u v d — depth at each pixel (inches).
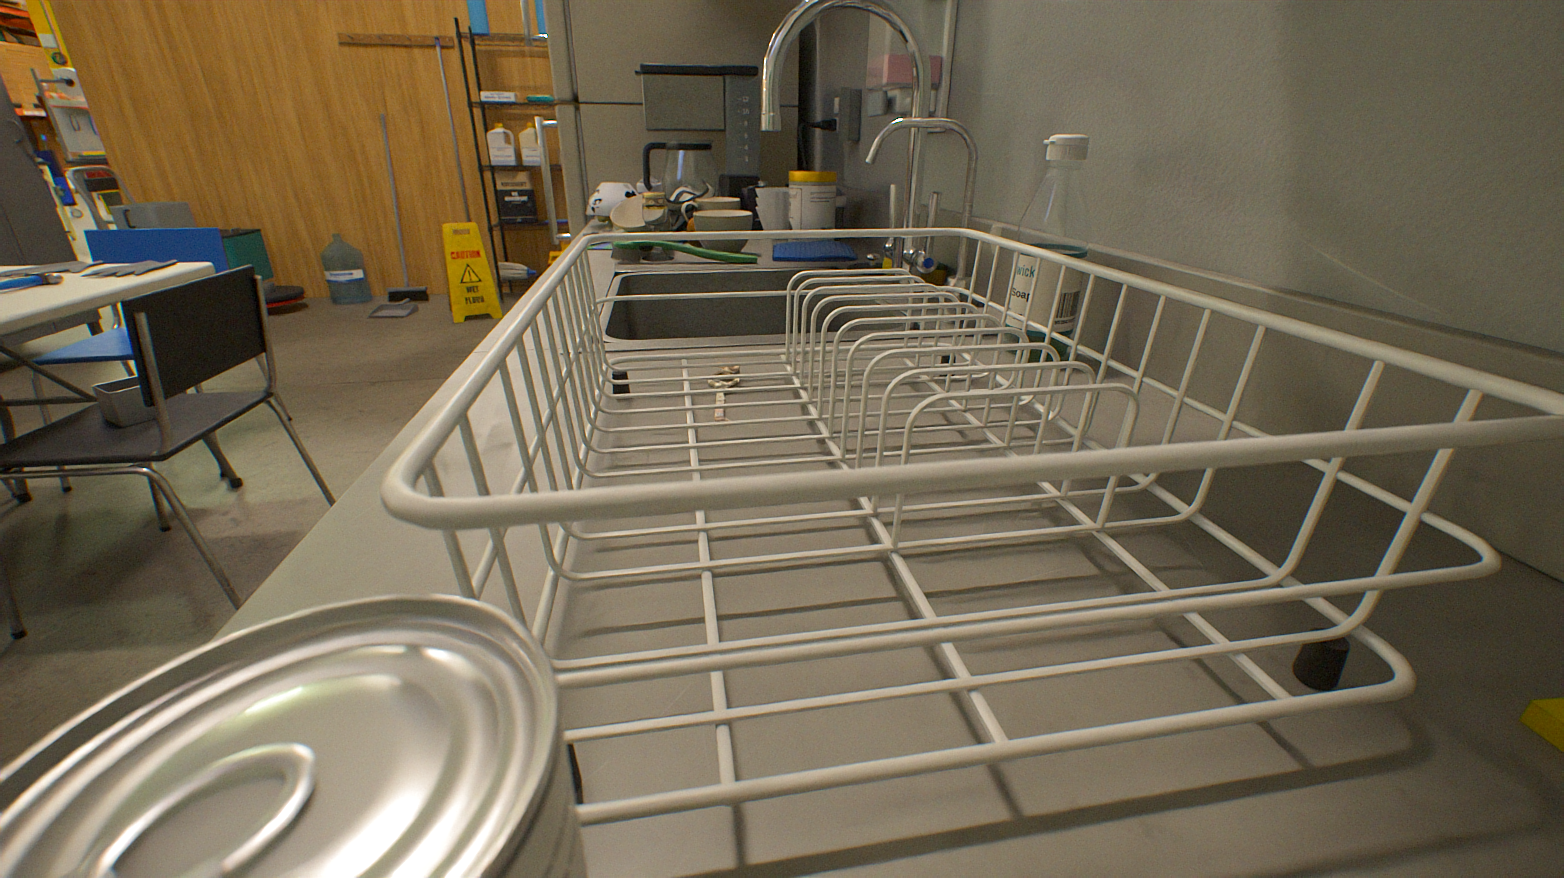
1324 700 8.18
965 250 27.66
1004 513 14.08
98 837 3.31
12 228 129.20
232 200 177.57
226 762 3.60
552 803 3.65
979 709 8.22
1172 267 20.66
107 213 401.40
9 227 128.62
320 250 185.93
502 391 20.80
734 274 40.63
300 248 184.87
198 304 58.65
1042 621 6.61
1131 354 22.71
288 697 4.12
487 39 173.31
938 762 7.35
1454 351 13.30
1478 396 8.03
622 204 47.08
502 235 191.08
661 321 40.86
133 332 52.03
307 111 172.69
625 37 65.57
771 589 11.64
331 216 183.10
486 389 20.96
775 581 11.85
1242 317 11.22
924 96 31.06
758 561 10.95
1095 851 7.35
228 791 3.52
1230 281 18.55
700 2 65.50
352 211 183.51
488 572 7.39
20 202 131.12
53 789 3.53
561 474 15.62
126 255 91.85
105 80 163.05
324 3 164.55
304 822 3.37
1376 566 12.38
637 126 68.87
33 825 3.35
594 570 12.12
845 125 54.24
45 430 60.55
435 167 182.80
